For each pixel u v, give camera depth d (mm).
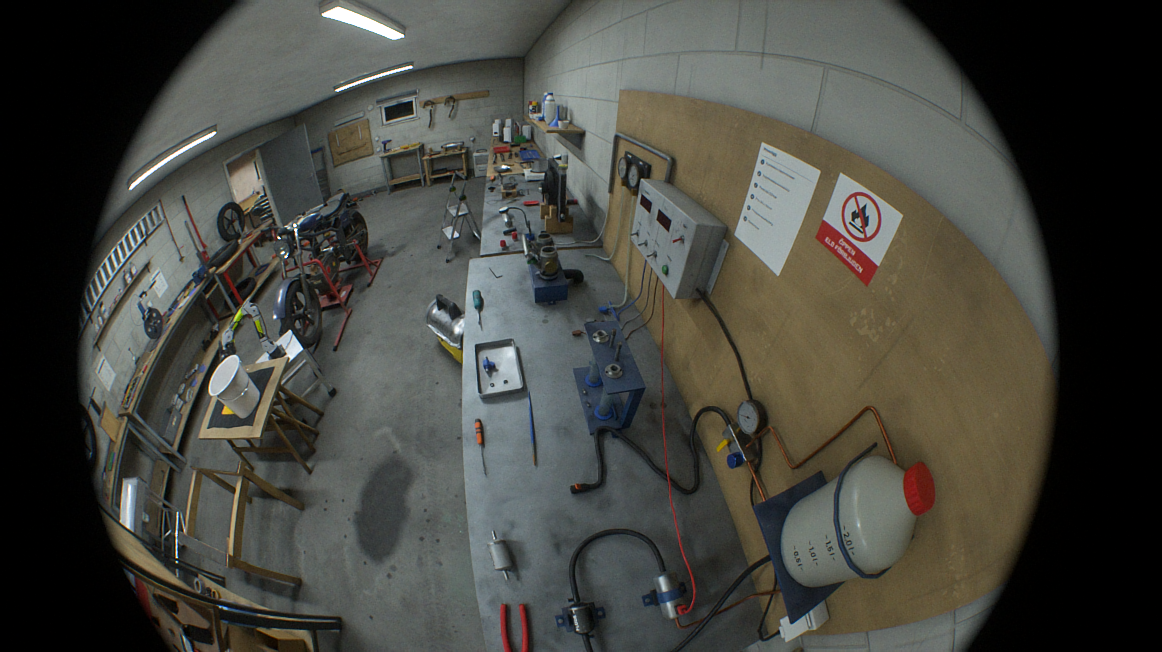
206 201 1510
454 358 2116
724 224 564
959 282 122
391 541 1276
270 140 2303
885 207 205
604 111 1088
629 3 554
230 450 1362
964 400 127
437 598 1119
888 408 253
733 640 431
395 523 1346
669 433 804
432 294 2590
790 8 149
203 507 964
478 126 4484
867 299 277
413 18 924
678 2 372
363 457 1570
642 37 602
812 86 233
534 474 718
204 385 1690
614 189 1140
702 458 754
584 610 479
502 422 808
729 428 594
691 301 763
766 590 472
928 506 125
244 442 1444
